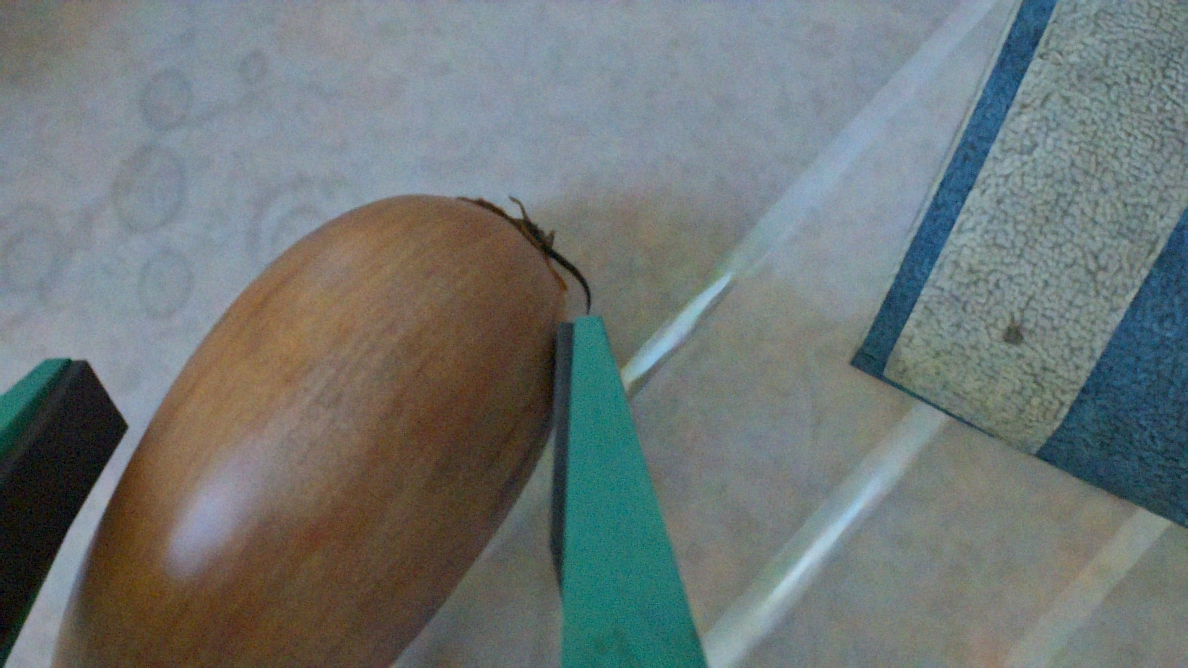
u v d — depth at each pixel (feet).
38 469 0.303
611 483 0.246
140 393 0.422
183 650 0.283
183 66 0.432
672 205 0.427
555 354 0.331
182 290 0.425
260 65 0.432
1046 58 0.408
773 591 0.419
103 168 0.429
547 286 0.334
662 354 0.426
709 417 0.420
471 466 0.301
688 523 0.417
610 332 0.423
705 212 0.427
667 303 0.424
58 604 0.416
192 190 0.428
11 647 0.292
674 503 0.418
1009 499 0.417
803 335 0.422
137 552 0.288
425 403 0.288
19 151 0.430
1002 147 0.406
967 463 0.418
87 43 0.433
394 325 0.290
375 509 0.286
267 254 0.426
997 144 0.406
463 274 0.305
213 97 0.431
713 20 0.433
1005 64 0.415
